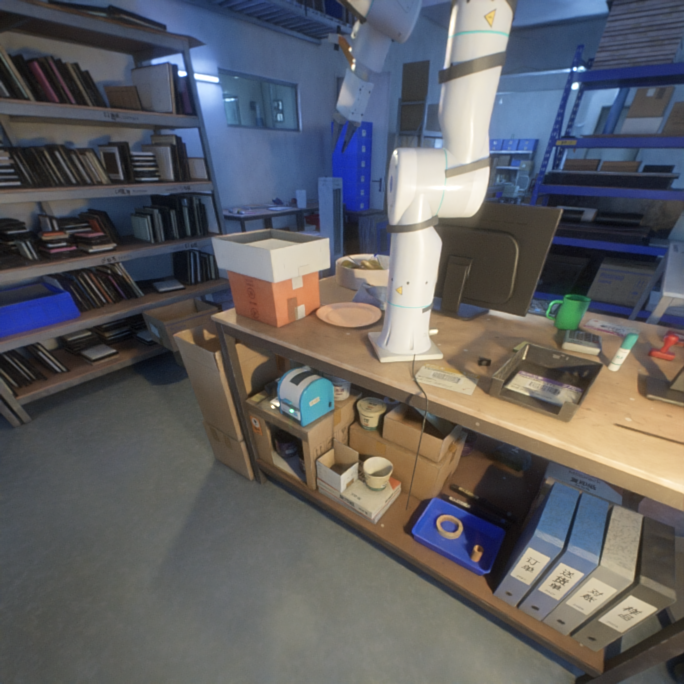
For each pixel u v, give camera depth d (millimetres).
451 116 638
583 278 3976
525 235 983
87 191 1903
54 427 2090
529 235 977
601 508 960
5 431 2055
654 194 2919
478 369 891
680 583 1228
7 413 2026
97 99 1869
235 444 1619
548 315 1111
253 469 1738
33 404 2278
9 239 1956
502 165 11725
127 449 1942
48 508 1614
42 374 2160
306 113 4834
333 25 3905
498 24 555
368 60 897
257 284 1036
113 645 1168
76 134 2309
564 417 706
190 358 1425
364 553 1448
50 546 1458
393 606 1279
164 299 2472
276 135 4619
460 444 1404
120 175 2100
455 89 612
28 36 1991
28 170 1785
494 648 1173
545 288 3861
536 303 1245
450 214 751
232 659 1139
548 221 932
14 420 2066
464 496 1454
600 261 3805
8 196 1681
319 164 5362
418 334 906
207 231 2628
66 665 1121
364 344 1003
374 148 5183
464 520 1339
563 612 989
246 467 1695
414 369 888
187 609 1262
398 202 710
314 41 4457
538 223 948
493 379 762
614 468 637
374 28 851
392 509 1404
